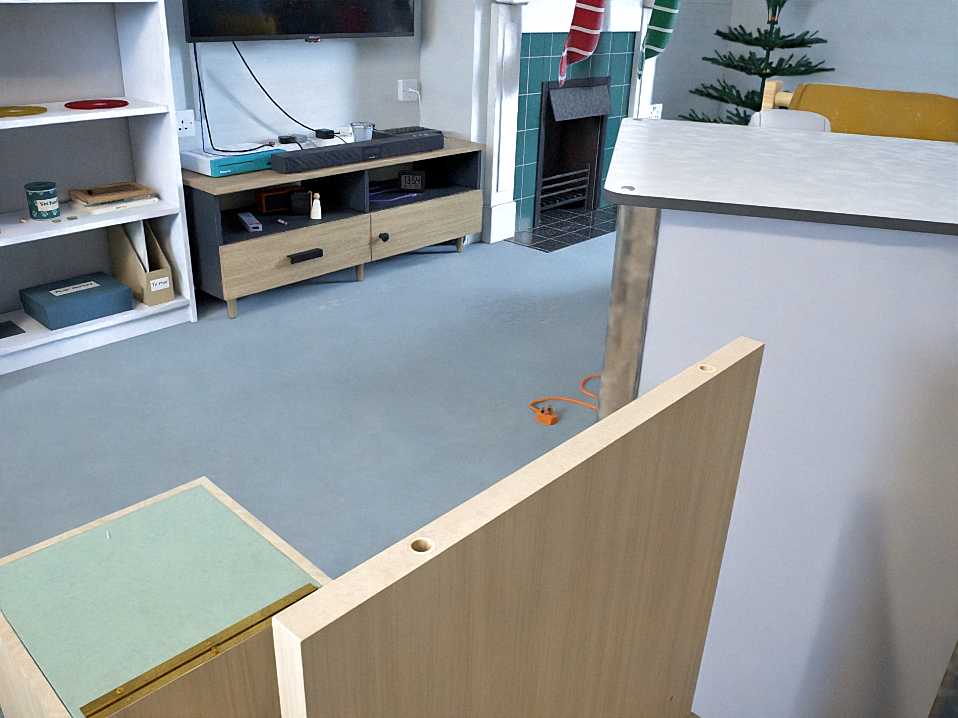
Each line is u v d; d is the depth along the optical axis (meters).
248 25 2.623
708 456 0.517
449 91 3.327
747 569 0.790
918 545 0.745
